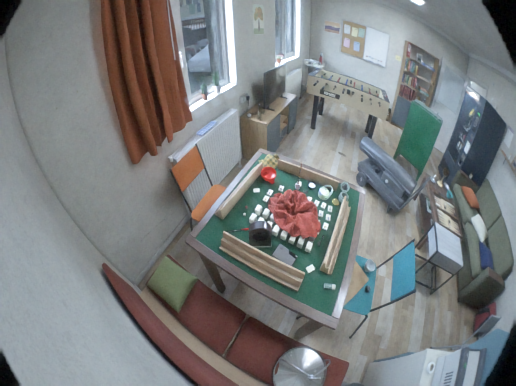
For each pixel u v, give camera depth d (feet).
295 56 11.105
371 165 6.818
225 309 3.221
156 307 3.291
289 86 10.105
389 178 5.867
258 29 6.212
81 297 1.059
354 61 11.176
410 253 2.513
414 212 6.131
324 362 2.399
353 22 9.140
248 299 4.747
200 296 3.401
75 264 1.438
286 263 2.789
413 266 2.275
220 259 2.906
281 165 4.132
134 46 2.466
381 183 6.230
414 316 3.537
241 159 8.616
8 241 0.300
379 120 11.734
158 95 3.329
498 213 2.185
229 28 5.121
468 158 4.434
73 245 1.781
